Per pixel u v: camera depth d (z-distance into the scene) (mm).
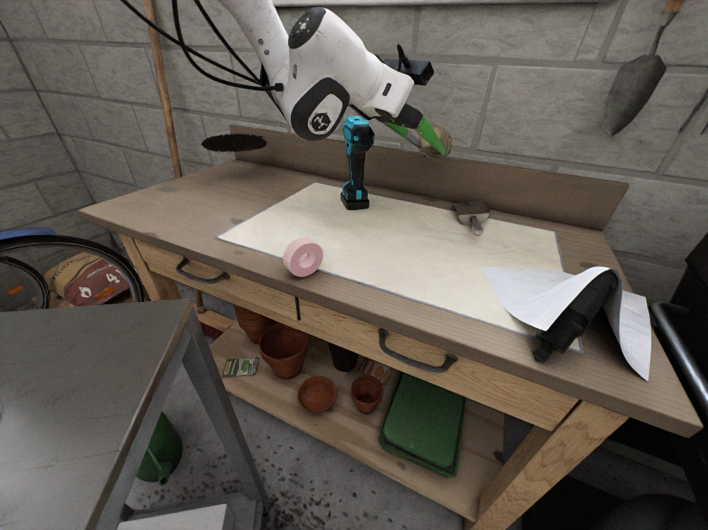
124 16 1020
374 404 949
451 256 607
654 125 616
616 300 396
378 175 908
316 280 525
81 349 354
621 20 562
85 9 1075
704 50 539
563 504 891
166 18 957
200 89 1045
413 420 921
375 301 486
